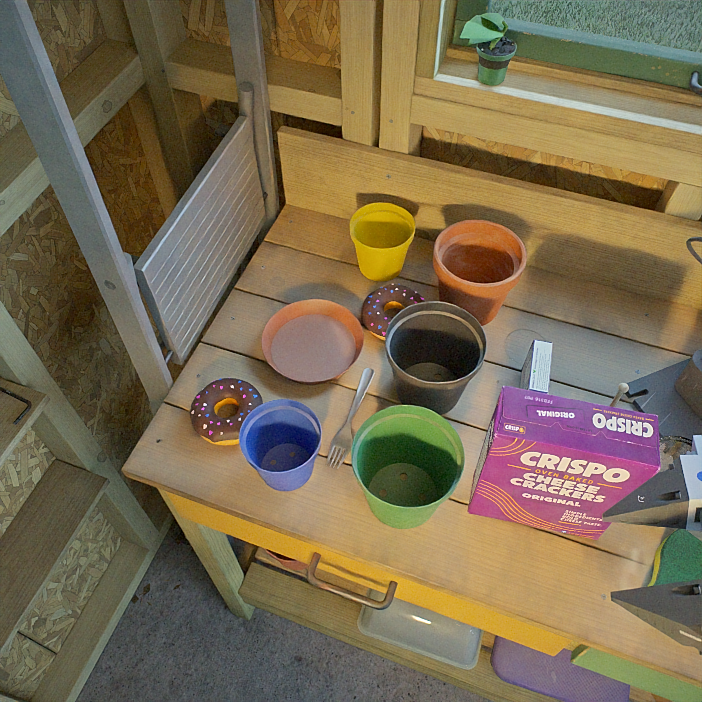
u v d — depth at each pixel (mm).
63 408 1133
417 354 959
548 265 1067
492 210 1020
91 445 1249
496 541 823
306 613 1382
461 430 912
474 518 840
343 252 1105
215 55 1055
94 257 736
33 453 1213
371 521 839
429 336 936
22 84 561
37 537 1190
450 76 912
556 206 972
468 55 928
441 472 837
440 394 855
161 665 1528
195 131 1193
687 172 881
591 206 951
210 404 899
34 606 1359
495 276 1021
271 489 865
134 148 1241
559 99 881
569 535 827
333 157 1050
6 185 882
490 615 859
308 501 855
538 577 797
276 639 1559
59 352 1201
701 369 876
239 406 901
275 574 1429
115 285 769
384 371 969
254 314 1031
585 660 865
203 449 898
